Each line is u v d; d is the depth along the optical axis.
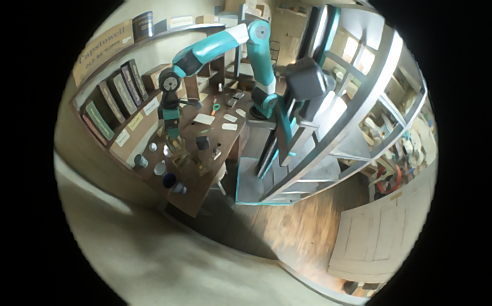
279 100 0.623
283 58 2.726
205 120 0.902
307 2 0.905
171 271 0.238
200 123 0.895
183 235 0.773
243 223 1.200
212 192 1.353
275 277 0.506
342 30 1.170
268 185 1.062
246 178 1.341
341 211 1.294
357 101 0.178
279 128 0.592
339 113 0.481
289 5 1.234
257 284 0.375
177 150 0.450
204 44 0.221
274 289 0.329
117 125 0.347
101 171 0.341
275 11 1.540
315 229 1.174
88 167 0.230
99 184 0.320
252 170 1.399
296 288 0.330
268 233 1.153
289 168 0.587
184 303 0.096
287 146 0.460
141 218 0.528
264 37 0.263
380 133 1.191
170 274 0.215
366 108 0.167
